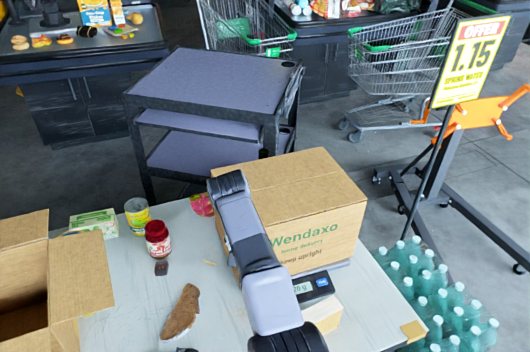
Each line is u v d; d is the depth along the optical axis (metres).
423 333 1.038
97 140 3.184
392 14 3.091
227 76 1.773
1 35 2.661
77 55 2.437
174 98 1.607
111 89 2.912
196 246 1.255
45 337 0.770
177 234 1.293
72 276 0.887
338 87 3.701
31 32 2.683
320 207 1.001
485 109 2.026
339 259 1.168
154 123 1.624
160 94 1.631
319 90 3.639
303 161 1.150
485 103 1.999
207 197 1.322
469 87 1.422
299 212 0.986
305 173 1.107
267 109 1.550
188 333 1.027
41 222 1.014
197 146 2.011
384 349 1.007
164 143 2.027
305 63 3.402
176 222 1.334
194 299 1.088
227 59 1.920
